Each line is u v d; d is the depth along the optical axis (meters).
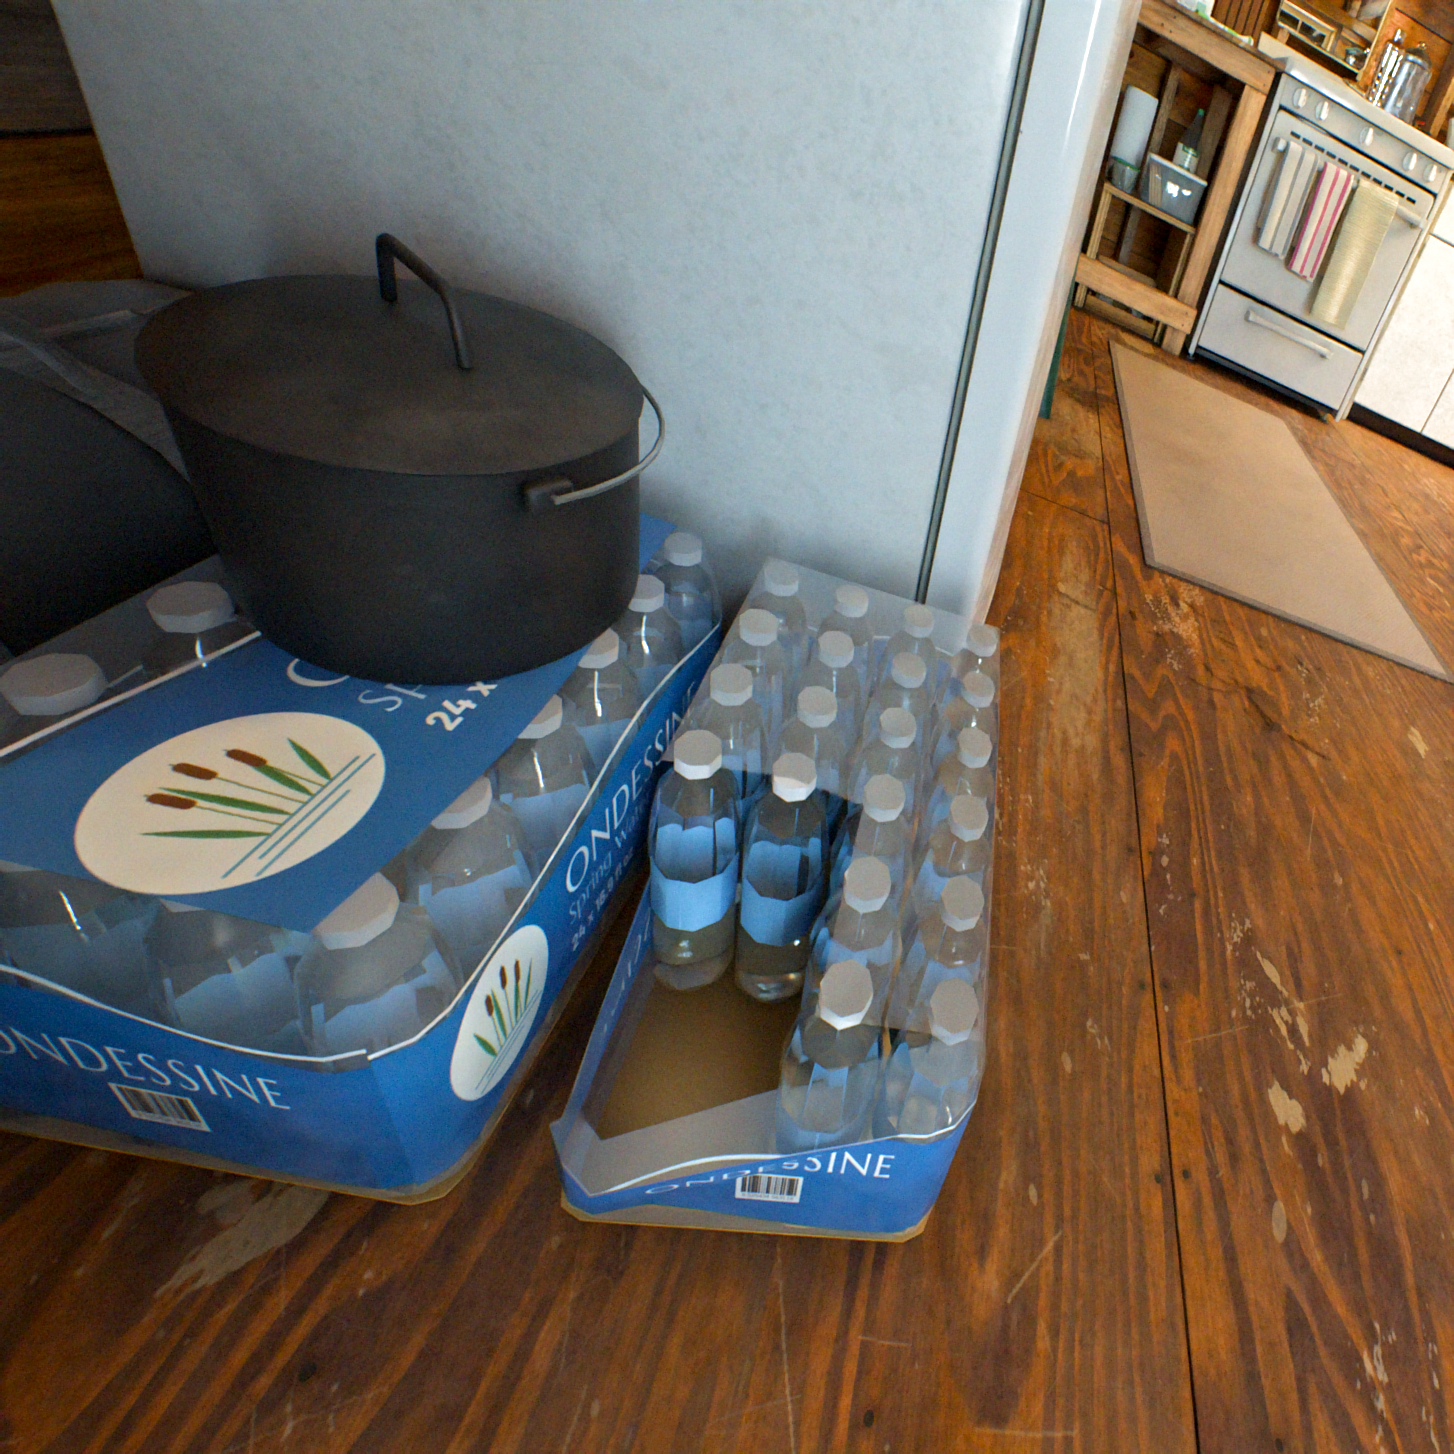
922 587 0.740
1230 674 1.213
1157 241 3.403
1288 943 0.823
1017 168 0.544
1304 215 2.590
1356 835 1.023
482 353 0.410
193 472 0.347
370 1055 0.339
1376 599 1.732
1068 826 0.822
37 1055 0.334
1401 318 3.041
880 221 0.559
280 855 0.328
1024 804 0.820
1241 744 1.075
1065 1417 0.456
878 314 0.593
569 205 0.549
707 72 0.510
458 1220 0.416
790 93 0.517
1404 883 0.986
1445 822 1.139
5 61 0.604
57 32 0.631
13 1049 0.331
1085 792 0.872
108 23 0.489
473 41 0.499
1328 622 1.519
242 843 0.325
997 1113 0.571
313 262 0.565
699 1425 0.396
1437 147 2.524
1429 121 3.094
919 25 0.500
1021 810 0.811
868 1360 0.440
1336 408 2.983
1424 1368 0.557
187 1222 0.378
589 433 0.418
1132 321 2.869
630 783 0.524
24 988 0.307
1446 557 2.267
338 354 0.365
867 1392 0.430
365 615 0.378
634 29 0.497
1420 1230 0.637
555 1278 0.414
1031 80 0.517
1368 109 2.464
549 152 0.532
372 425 0.348
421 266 0.383
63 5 0.484
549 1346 0.395
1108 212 3.338
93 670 0.354
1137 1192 0.569
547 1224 0.429
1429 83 3.117
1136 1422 0.468
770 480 0.663
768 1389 0.415
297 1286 0.377
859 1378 0.433
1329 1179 0.638
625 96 0.516
